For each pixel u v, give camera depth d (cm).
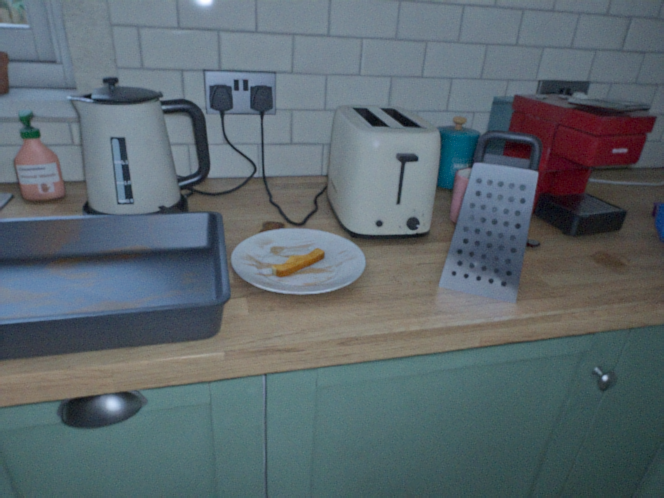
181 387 59.9
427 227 83.5
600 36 114.5
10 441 58.3
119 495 67.0
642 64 121.1
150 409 60.3
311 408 67.3
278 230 79.7
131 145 75.2
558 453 88.6
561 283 73.2
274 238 78.0
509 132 61.5
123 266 69.5
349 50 101.7
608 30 114.3
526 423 83.0
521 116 96.2
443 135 106.0
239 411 64.2
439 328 60.8
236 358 55.0
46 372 49.7
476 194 63.4
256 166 98.2
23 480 61.5
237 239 80.2
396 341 59.9
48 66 101.1
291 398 65.4
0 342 49.0
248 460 69.0
